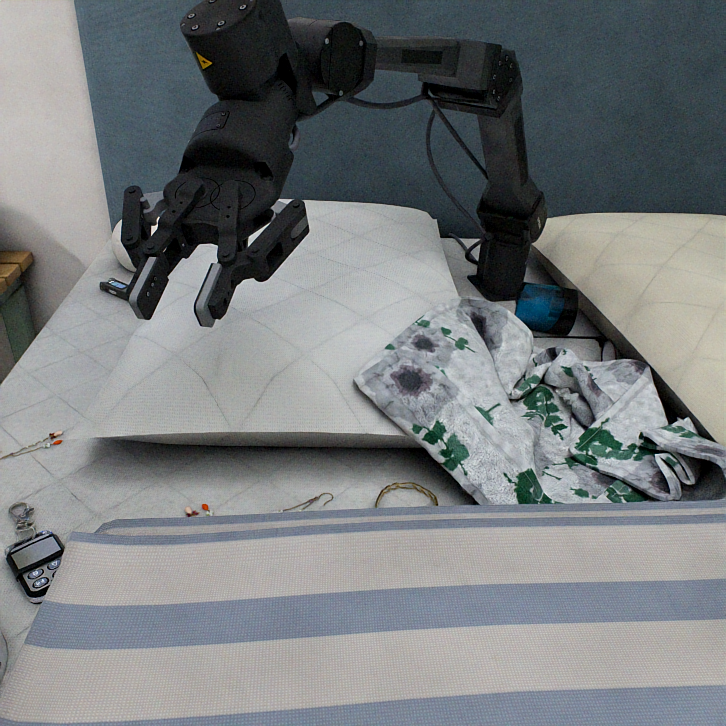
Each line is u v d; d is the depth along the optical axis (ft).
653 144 3.975
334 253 2.821
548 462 2.216
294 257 2.743
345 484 2.100
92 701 1.144
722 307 2.489
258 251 1.377
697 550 1.512
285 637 1.270
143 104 3.667
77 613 1.305
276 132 1.553
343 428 2.041
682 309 2.517
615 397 2.405
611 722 1.152
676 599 1.389
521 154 2.878
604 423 2.242
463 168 3.974
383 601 1.352
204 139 1.482
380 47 1.898
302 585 1.378
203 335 2.167
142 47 3.519
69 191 4.147
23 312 4.375
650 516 1.586
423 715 1.149
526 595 1.381
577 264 3.156
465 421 2.019
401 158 3.918
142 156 3.813
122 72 3.576
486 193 3.124
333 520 1.644
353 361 2.115
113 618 1.295
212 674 1.197
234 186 1.462
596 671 1.236
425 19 3.539
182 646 1.245
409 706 1.162
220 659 1.224
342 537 1.490
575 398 2.363
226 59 1.499
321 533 1.495
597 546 1.509
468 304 2.431
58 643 1.246
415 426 1.994
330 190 3.990
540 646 1.277
